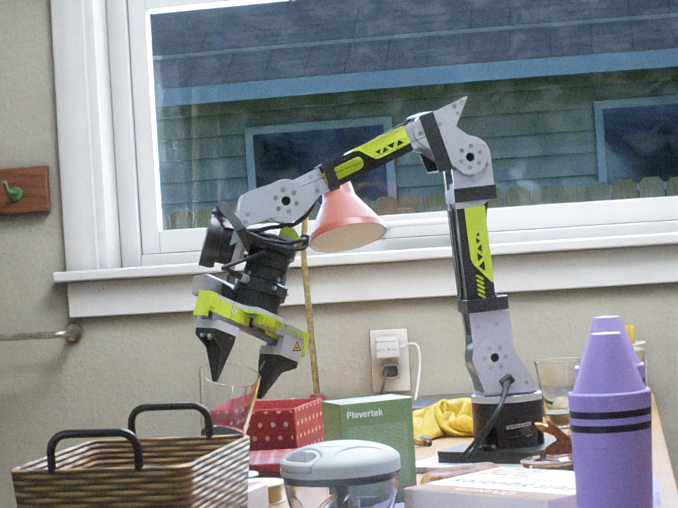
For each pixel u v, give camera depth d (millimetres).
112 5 3172
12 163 3135
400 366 3006
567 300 2957
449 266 2979
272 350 2102
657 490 1815
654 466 2009
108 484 1557
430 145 2094
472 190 2106
